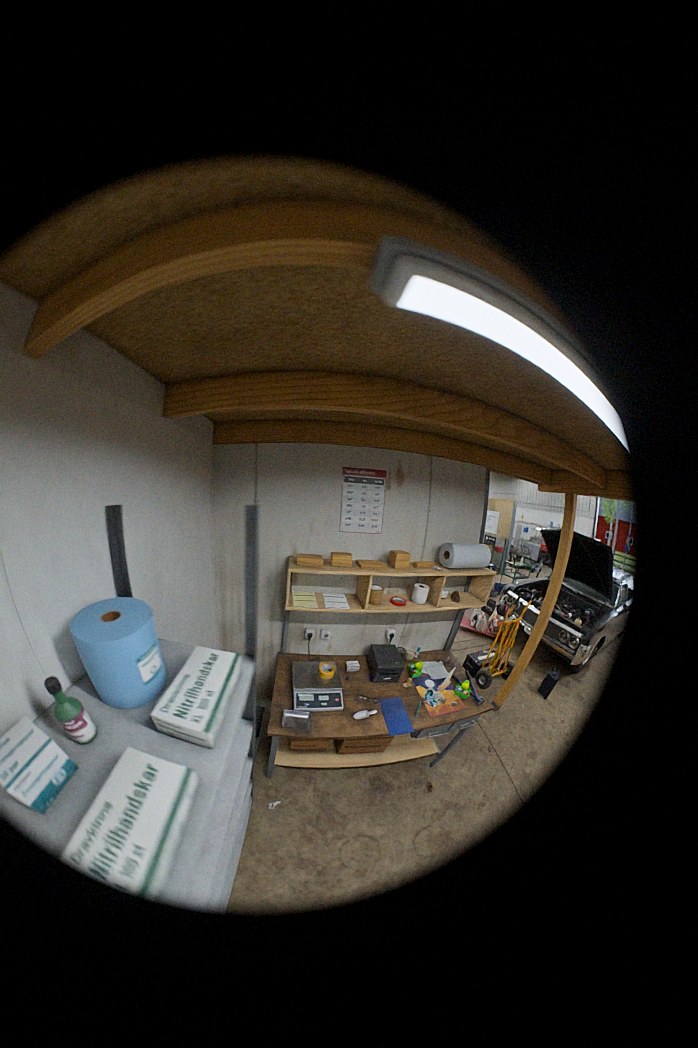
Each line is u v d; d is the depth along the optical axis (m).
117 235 0.108
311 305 0.340
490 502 5.209
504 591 2.321
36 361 0.242
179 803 0.154
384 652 1.271
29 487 0.311
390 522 1.286
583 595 1.063
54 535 0.386
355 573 1.119
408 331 0.348
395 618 1.395
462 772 0.680
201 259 0.144
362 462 1.249
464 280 0.075
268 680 1.684
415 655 1.344
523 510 6.310
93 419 0.457
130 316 0.332
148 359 0.545
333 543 1.377
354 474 1.270
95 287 0.156
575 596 1.195
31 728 0.162
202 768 0.255
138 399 0.621
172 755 0.271
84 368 0.376
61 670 0.361
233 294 0.315
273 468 1.352
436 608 1.067
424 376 0.531
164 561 0.897
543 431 0.456
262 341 0.503
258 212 0.102
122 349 0.459
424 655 1.337
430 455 1.158
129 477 0.647
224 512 1.459
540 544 4.969
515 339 0.100
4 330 0.138
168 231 0.122
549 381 0.208
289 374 0.674
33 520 0.328
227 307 0.358
